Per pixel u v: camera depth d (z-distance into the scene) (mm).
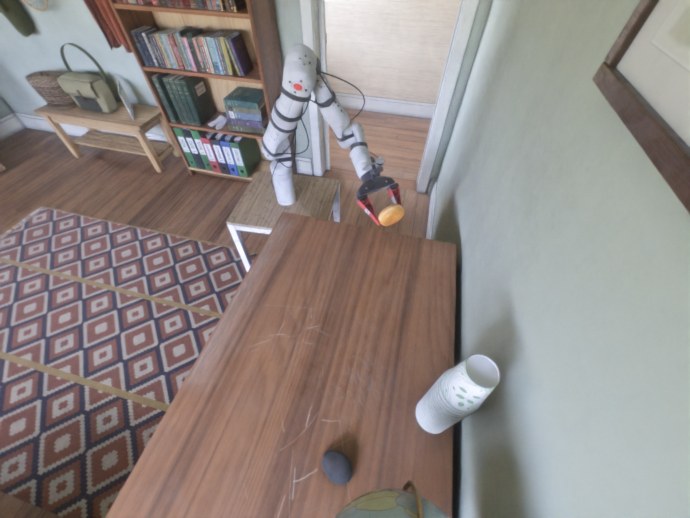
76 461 1303
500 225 733
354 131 1052
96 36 2223
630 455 272
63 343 1646
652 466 251
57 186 2544
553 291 448
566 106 525
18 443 1344
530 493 404
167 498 618
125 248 2095
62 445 1340
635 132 318
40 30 2302
